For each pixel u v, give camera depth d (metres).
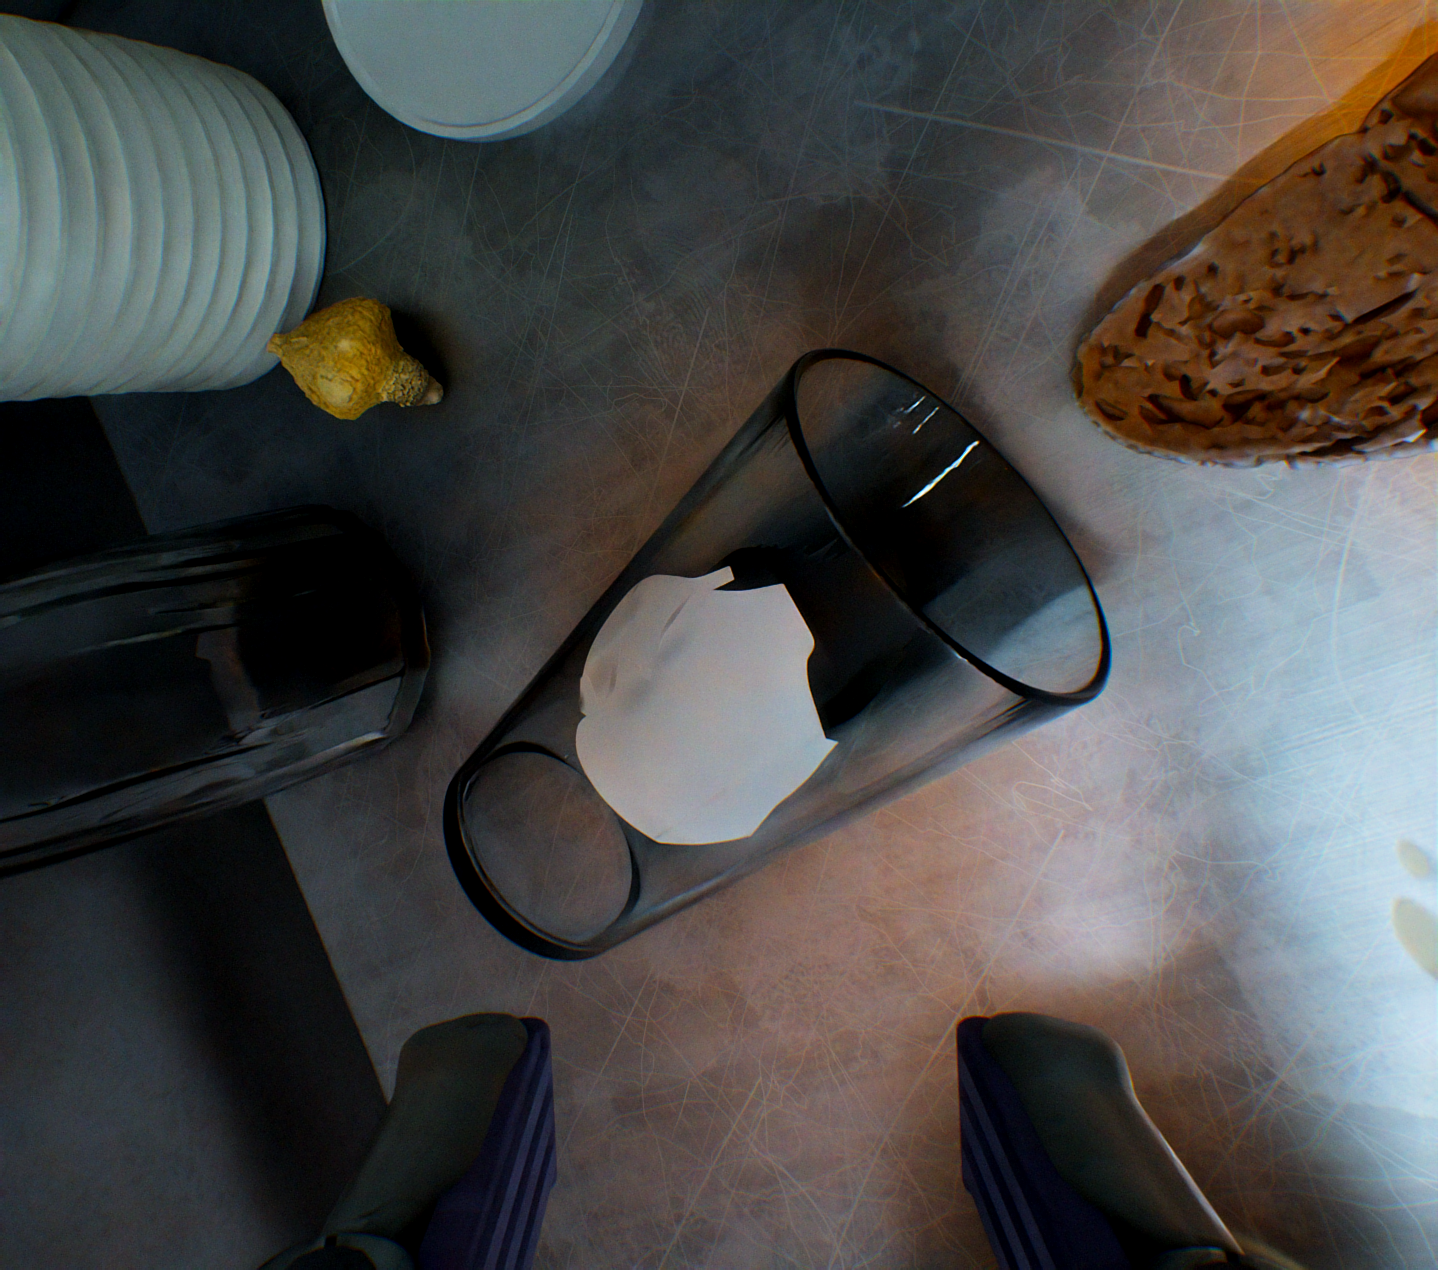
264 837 0.493
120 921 0.436
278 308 0.398
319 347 0.373
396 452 0.400
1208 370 0.275
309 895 0.441
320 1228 0.446
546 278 0.366
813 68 0.322
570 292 0.363
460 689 0.399
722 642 0.262
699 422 0.348
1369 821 0.283
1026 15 0.297
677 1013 0.375
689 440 0.350
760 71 0.328
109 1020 0.420
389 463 0.402
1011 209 0.303
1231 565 0.290
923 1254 0.347
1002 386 0.309
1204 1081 0.307
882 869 0.338
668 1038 0.377
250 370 0.420
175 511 0.450
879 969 0.342
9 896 0.412
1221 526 0.290
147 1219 0.404
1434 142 0.253
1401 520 0.274
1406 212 0.255
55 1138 0.394
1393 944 0.284
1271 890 0.294
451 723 0.402
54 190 0.322
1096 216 0.294
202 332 0.383
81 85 0.340
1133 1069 0.314
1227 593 0.291
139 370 0.374
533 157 0.363
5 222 0.315
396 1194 0.099
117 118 0.340
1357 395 0.263
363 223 0.395
